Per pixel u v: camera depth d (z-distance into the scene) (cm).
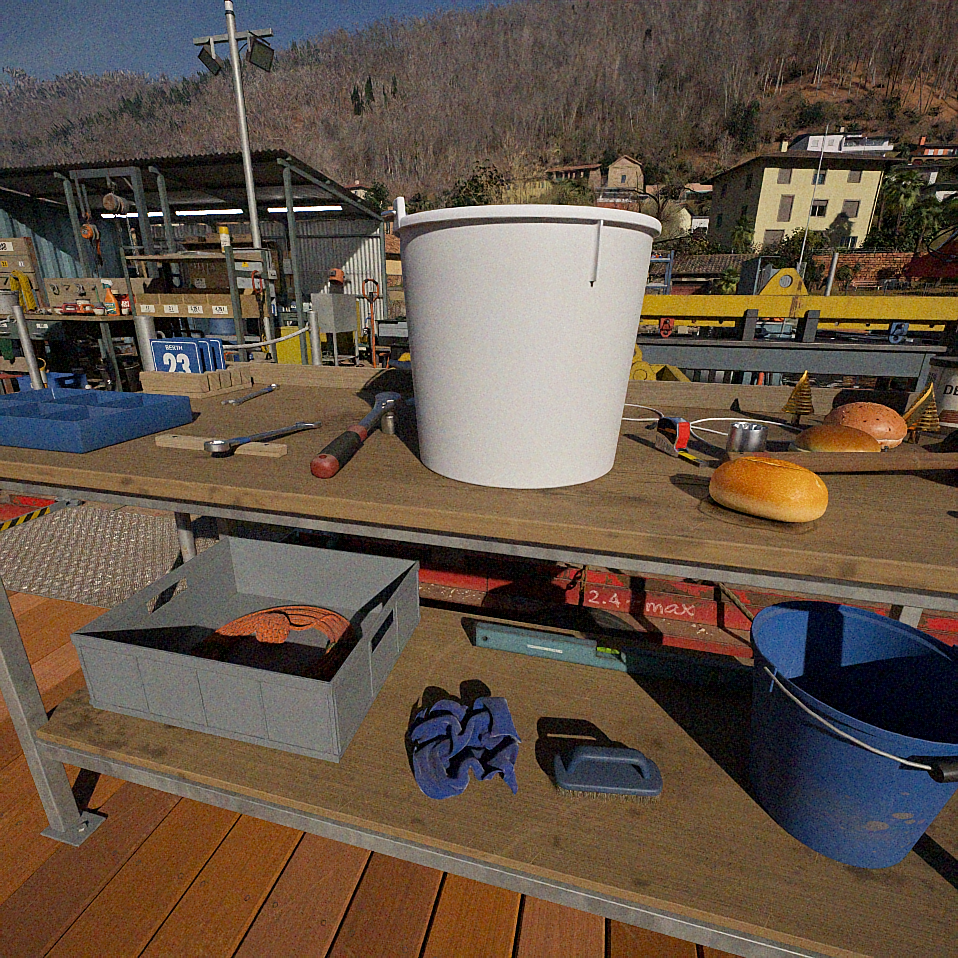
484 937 84.0
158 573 192.5
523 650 112.6
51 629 160.4
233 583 132.7
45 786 95.1
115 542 216.4
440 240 50.0
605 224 48.0
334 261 870.2
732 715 97.0
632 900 68.1
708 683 103.8
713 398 101.1
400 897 89.6
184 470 62.1
